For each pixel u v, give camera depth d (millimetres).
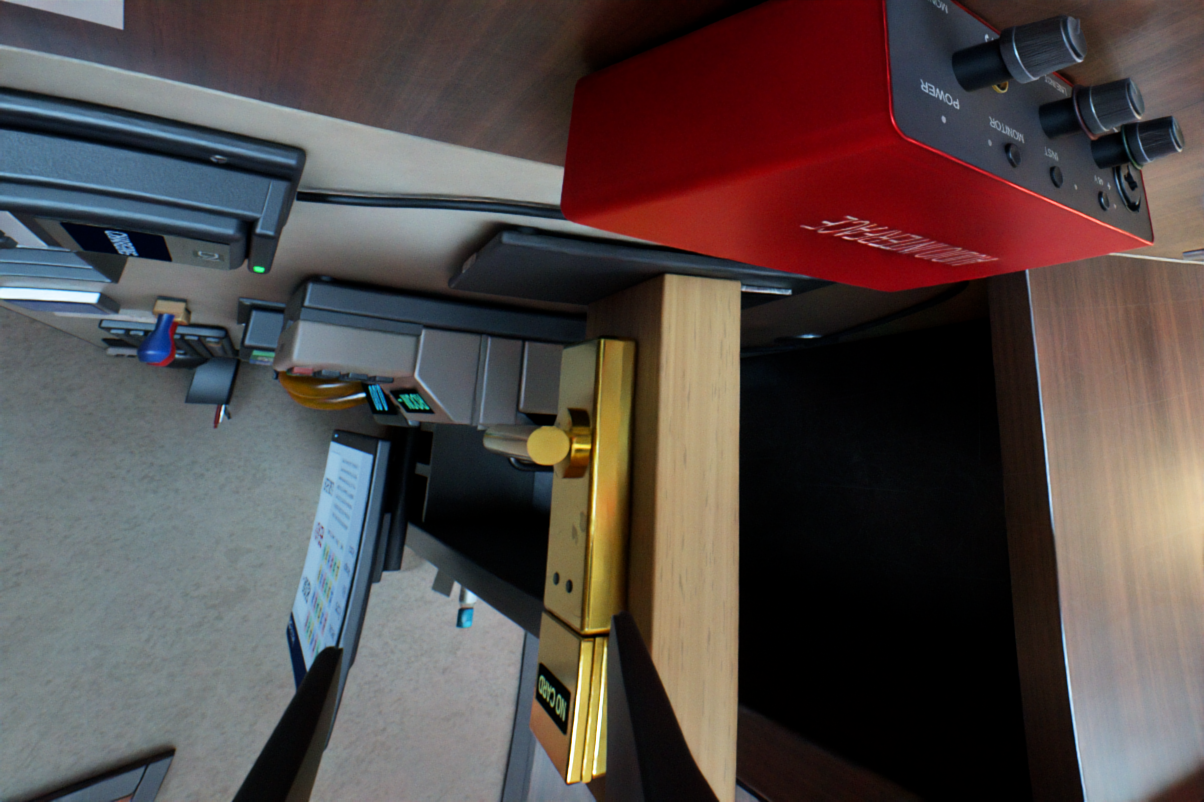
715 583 331
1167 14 197
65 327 937
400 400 574
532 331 574
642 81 195
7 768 1123
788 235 208
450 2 184
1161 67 225
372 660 1364
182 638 1246
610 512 350
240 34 196
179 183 251
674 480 348
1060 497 347
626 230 202
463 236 388
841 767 353
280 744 88
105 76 219
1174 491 391
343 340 490
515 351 559
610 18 193
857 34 159
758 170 162
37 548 1206
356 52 206
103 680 1188
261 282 550
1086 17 198
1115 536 354
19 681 1151
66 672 1174
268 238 262
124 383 1350
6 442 1236
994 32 198
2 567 1182
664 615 313
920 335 714
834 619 631
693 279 407
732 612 327
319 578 982
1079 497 353
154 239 258
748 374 908
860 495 698
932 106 159
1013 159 177
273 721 1262
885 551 648
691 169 171
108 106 241
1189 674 338
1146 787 297
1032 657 317
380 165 291
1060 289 414
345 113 245
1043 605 323
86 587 1215
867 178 166
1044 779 294
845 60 158
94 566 1229
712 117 174
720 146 169
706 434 368
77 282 587
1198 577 371
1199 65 225
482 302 579
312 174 303
